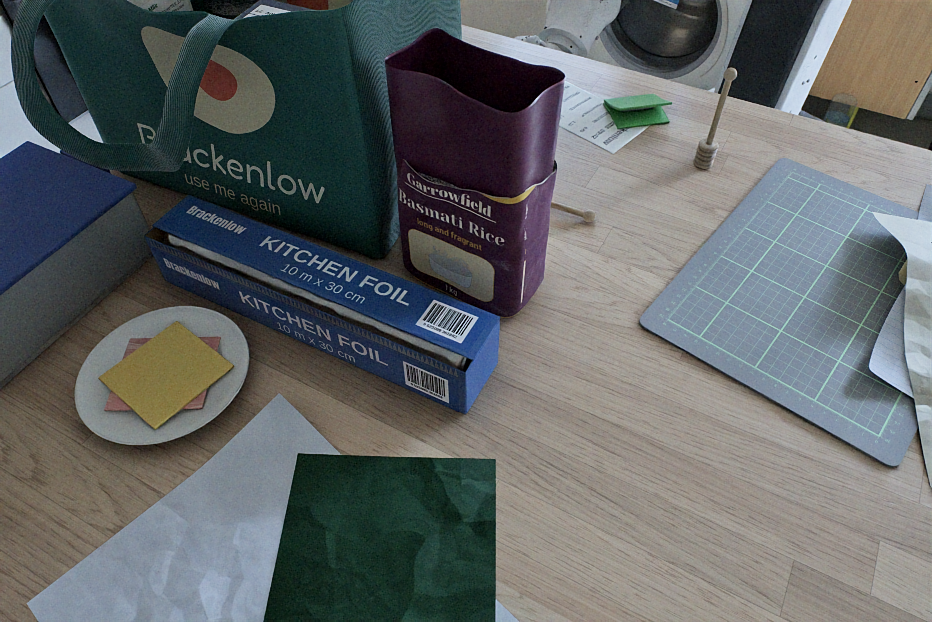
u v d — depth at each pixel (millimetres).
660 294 628
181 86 475
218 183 681
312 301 564
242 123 626
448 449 532
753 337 596
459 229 557
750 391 564
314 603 457
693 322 607
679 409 554
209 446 534
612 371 578
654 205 710
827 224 686
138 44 607
